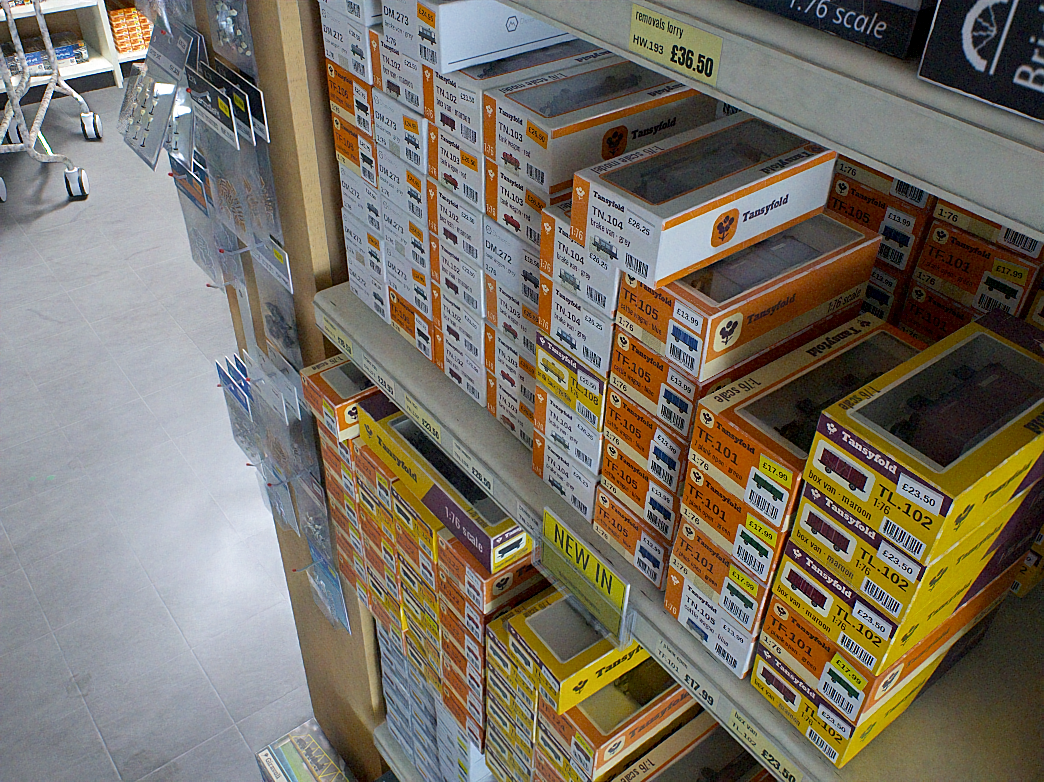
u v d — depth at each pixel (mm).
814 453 456
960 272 588
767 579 528
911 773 544
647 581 648
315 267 942
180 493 2417
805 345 558
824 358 549
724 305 509
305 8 798
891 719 563
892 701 537
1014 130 317
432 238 742
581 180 525
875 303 647
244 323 1200
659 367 550
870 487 435
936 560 432
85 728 1904
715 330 508
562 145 581
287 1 784
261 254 1014
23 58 3816
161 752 1869
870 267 582
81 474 2461
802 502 480
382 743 1387
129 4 4441
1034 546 624
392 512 903
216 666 2024
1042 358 478
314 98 846
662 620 625
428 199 722
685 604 607
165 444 2557
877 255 632
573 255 577
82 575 2205
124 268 3232
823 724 540
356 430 920
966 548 455
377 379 856
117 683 1986
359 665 1402
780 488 489
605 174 526
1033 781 542
